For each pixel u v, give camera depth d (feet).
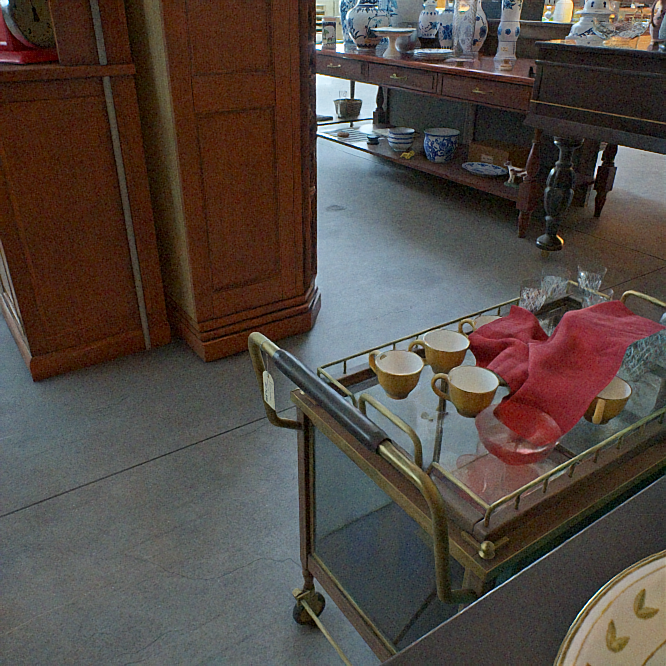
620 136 7.722
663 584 1.338
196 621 4.097
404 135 12.884
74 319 6.580
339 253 9.810
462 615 1.366
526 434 2.877
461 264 9.458
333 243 10.193
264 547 4.643
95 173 6.099
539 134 9.643
